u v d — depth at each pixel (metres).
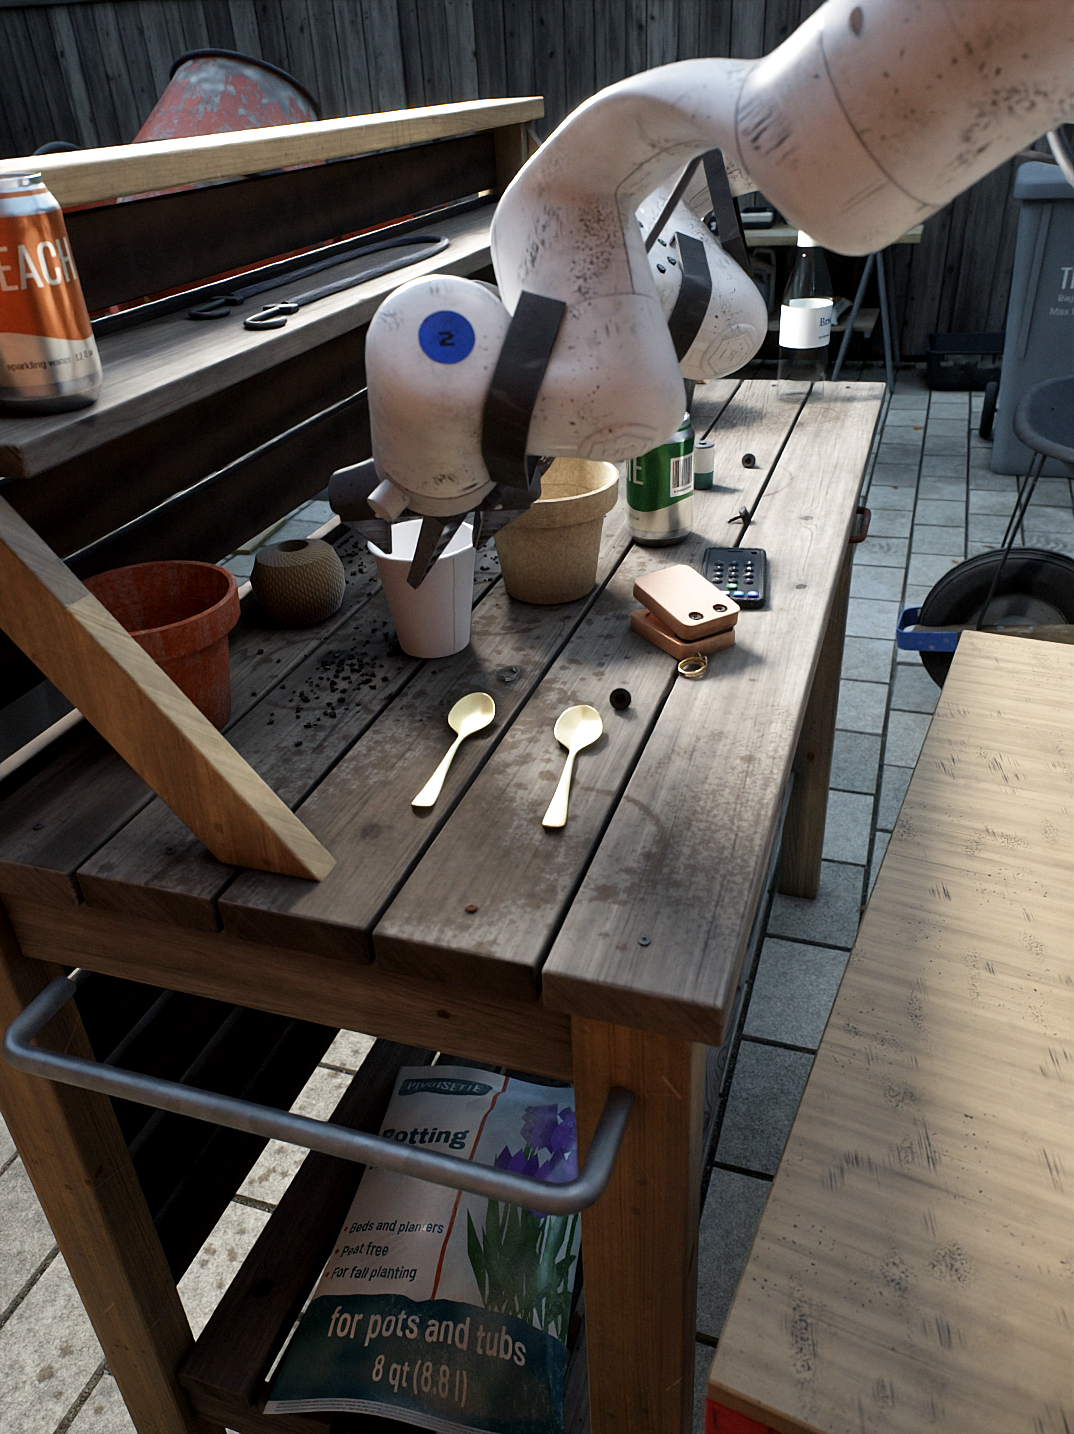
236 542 1.045
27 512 0.797
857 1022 0.714
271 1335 1.074
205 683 0.779
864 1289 0.563
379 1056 1.365
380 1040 1.388
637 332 0.509
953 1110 0.653
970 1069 0.678
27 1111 0.872
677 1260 0.692
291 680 0.878
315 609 0.951
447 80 5.229
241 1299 1.107
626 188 0.527
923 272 4.974
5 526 0.603
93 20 5.650
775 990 1.793
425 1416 0.988
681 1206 0.664
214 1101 0.635
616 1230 0.697
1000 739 0.993
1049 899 0.807
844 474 1.230
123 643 0.626
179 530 0.962
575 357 0.506
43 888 0.693
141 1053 1.006
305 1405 0.993
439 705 0.830
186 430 0.955
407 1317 1.018
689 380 1.409
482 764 0.766
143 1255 0.982
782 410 1.463
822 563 1.021
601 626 0.933
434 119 1.210
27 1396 1.311
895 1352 0.536
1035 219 3.398
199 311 0.898
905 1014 0.718
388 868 0.662
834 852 2.094
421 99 5.311
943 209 4.829
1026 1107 0.652
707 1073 1.315
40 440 0.609
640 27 4.863
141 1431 1.126
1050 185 3.320
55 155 0.809
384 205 1.239
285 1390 1.014
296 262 1.086
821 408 1.459
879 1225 0.592
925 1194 0.607
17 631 0.630
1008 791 0.924
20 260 0.600
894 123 0.381
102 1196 0.915
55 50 5.794
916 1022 0.712
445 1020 0.673
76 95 5.878
